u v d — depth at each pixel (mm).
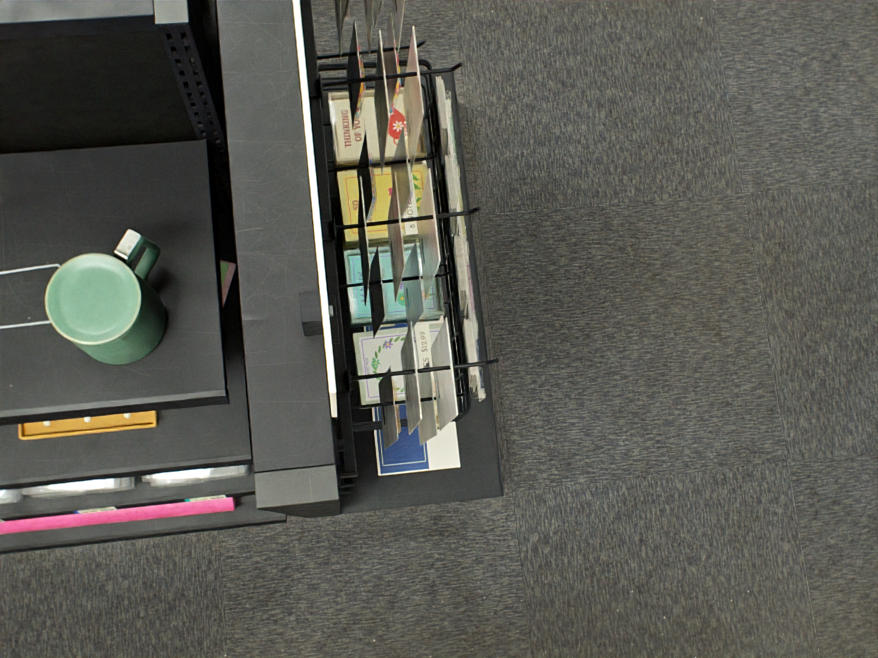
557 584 2196
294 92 894
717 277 2351
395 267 1215
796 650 2220
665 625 2203
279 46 900
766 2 2485
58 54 984
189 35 920
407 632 2150
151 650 2096
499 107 2373
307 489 832
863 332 2361
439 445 2070
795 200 2402
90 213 1131
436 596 2168
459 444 2078
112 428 1350
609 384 2283
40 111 1106
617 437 2264
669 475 2260
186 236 1137
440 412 1216
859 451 2311
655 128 2400
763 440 2294
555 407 2263
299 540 2162
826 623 2236
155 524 1995
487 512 2209
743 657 2206
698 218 2371
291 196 878
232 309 1409
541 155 2362
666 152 2392
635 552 2224
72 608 2096
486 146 2353
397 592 2162
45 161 1136
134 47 987
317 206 713
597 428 2263
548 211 2340
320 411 848
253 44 898
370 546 2173
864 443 2315
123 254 1001
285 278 865
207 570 2133
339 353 1090
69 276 994
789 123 2435
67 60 998
